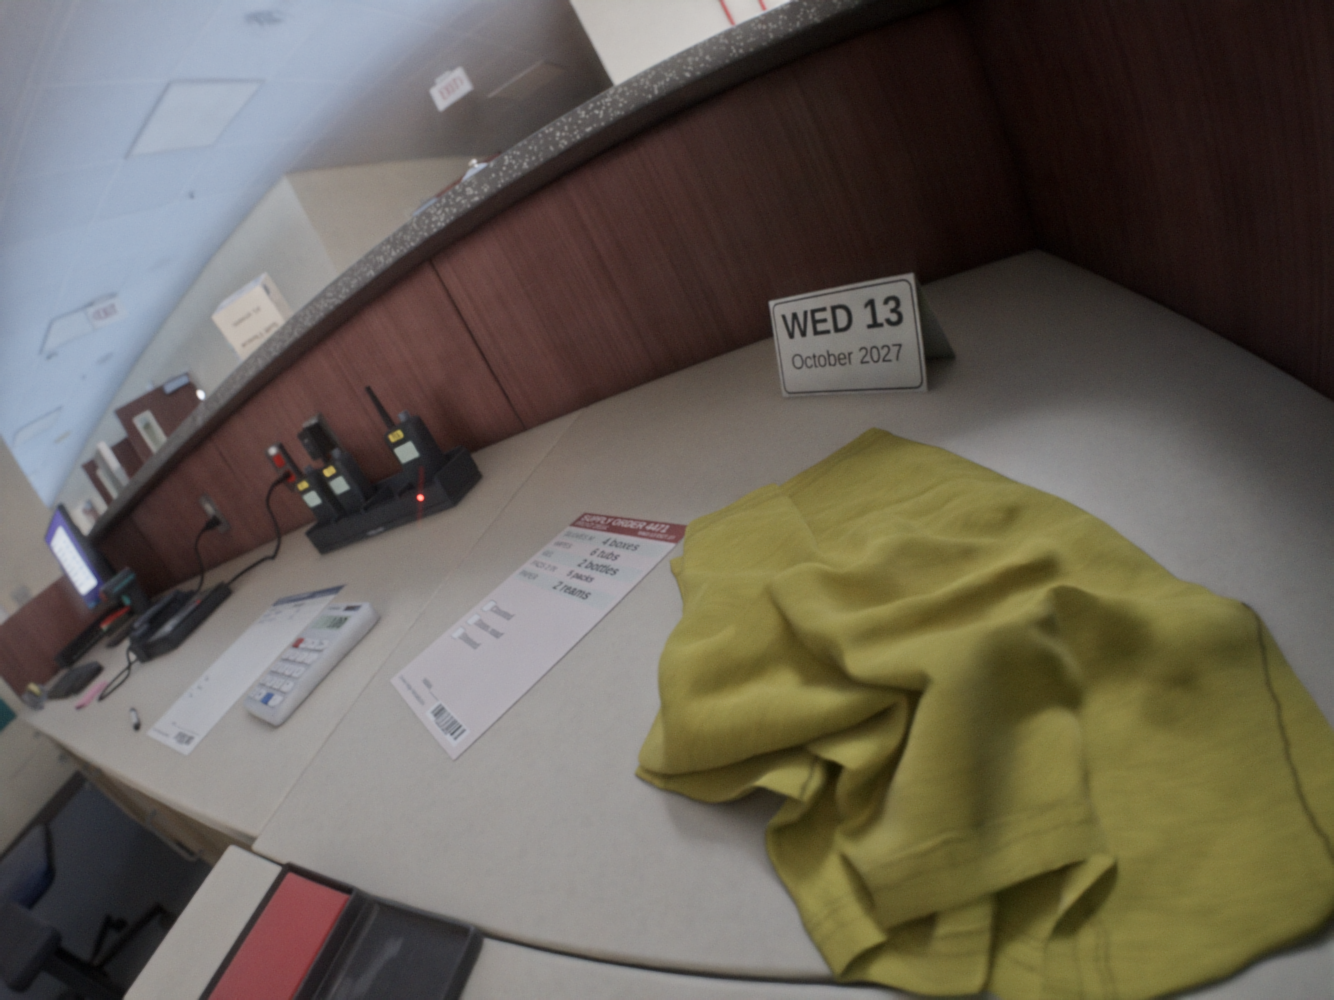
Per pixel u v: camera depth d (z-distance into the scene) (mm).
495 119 4904
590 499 521
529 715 292
